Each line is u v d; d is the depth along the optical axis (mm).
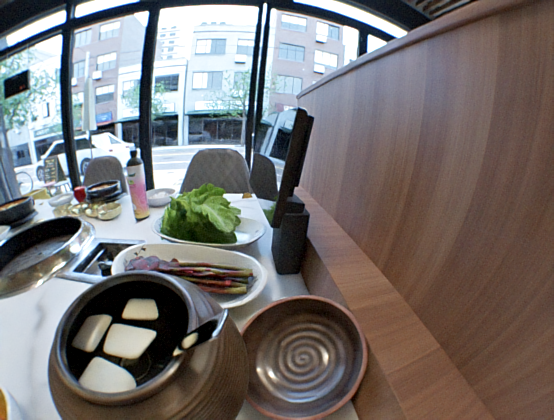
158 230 389
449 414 65
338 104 358
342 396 115
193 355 95
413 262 189
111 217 466
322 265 268
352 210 335
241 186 1035
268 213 279
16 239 257
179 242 355
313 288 298
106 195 540
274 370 176
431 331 143
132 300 144
